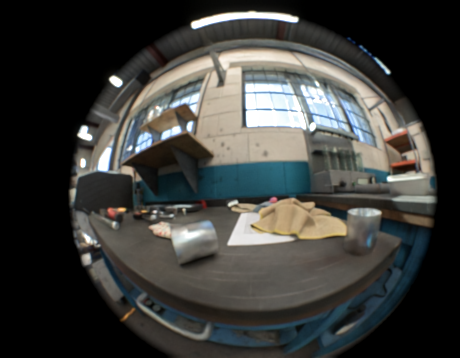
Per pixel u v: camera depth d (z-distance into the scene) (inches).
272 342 5.73
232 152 26.39
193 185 24.90
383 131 23.74
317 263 3.12
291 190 26.21
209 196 26.72
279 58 24.86
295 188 26.17
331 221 6.15
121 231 4.49
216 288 2.34
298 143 25.90
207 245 3.75
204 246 3.65
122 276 9.04
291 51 24.16
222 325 2.86
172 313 9.14
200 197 26.79
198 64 25.95
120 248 2.48
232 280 2.78
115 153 27.59
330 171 15.47
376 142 26.89
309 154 21.80
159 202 25.24
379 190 6.89
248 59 25.36
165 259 3.32
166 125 23.73
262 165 26.26
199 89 27.80
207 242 3.78
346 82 23.87
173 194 27.00
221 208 21.62
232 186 26.54
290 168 26.11
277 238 6.06
